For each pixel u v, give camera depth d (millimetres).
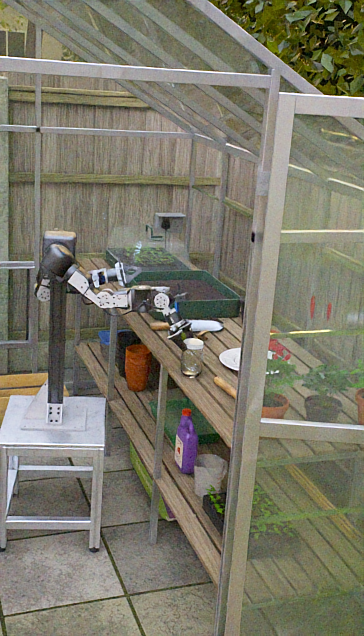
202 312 3631
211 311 3645
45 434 3186
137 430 3656
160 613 2957
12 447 3107
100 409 3437
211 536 2904
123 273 3372
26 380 4536
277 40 5264
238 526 2296
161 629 2879
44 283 3282
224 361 3104
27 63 1797
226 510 2363
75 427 3245
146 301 2941
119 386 4116
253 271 2137
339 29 5541
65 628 2851
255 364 2151
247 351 2206
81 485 3764
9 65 1786
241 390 2238
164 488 3191
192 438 3256
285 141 1978
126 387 4110
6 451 3107
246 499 2271
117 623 2891
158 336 3411
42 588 3046
